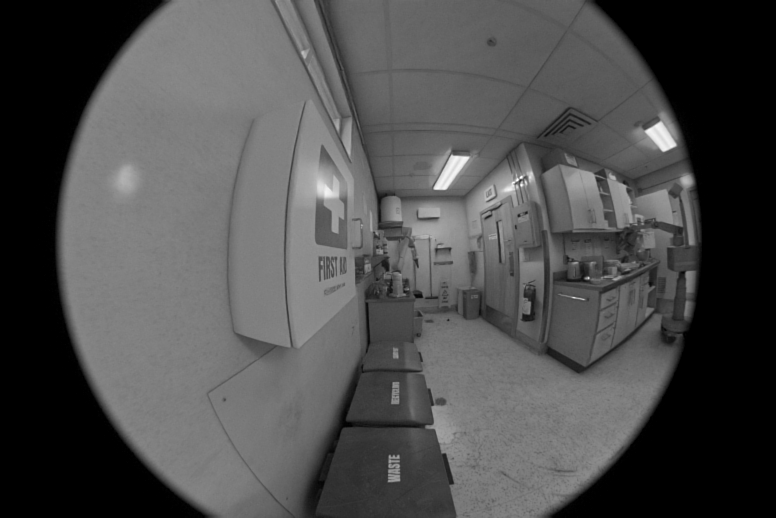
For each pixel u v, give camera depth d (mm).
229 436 111
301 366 396
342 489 163
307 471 223
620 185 901
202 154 159
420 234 3578
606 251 1172
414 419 440
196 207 163
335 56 668
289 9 277
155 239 101
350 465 247
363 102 1182
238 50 144
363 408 513
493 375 1168
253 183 230
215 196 197
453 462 442
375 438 356
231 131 205
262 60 214
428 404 524
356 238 1298
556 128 1030
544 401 623
